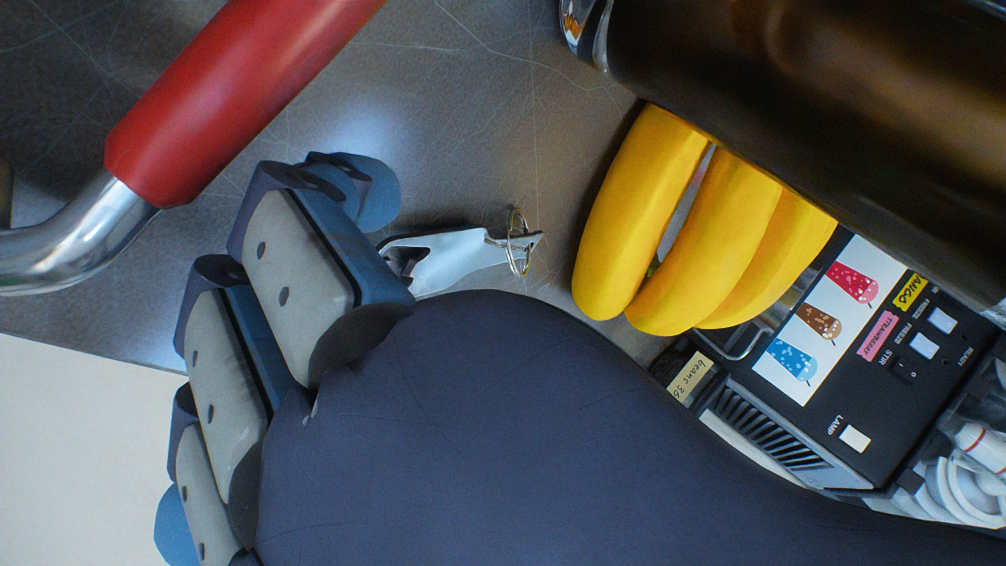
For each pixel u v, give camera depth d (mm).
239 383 73
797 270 314
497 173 225
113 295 133
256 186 86
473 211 228
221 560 75
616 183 284
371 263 70
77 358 647
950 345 791
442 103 178
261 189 86
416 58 160
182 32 111
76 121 106
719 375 758
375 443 51
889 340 810
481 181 220
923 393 784
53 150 106
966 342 788
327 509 53
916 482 741
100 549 580
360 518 51
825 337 829
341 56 141
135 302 138
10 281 84
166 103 81
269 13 83
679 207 440
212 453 74
